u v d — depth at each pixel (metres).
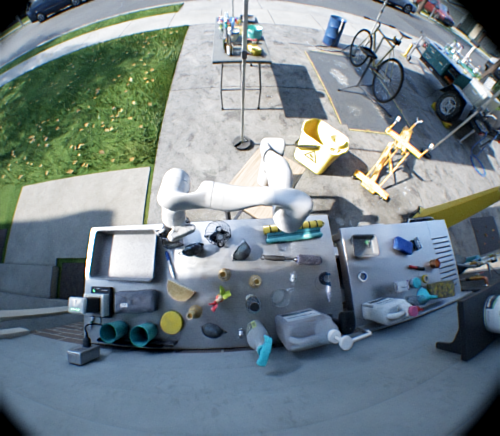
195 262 0.830
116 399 0.329
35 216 1.716
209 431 0.266
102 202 1.805
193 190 1.889
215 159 2.020
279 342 0.733
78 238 1.667
